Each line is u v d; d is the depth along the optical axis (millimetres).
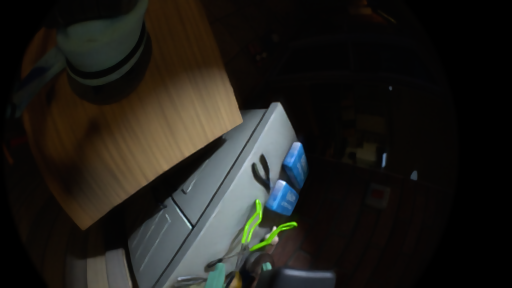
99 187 190
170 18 204
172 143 277
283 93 1779
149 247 347
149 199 522
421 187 164
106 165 197
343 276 249
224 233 309
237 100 1319
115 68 113
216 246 301
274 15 1448
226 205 296
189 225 316
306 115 2342
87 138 166
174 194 430
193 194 373
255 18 1255
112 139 200
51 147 110
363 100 4346
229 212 305
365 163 5113
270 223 443
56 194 117
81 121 153
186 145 298
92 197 179
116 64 113
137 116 224
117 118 200
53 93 94
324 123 2627
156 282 248
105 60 86
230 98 346
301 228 473
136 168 237
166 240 328
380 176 352
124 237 595
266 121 344
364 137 3752
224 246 319
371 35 704
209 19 945
